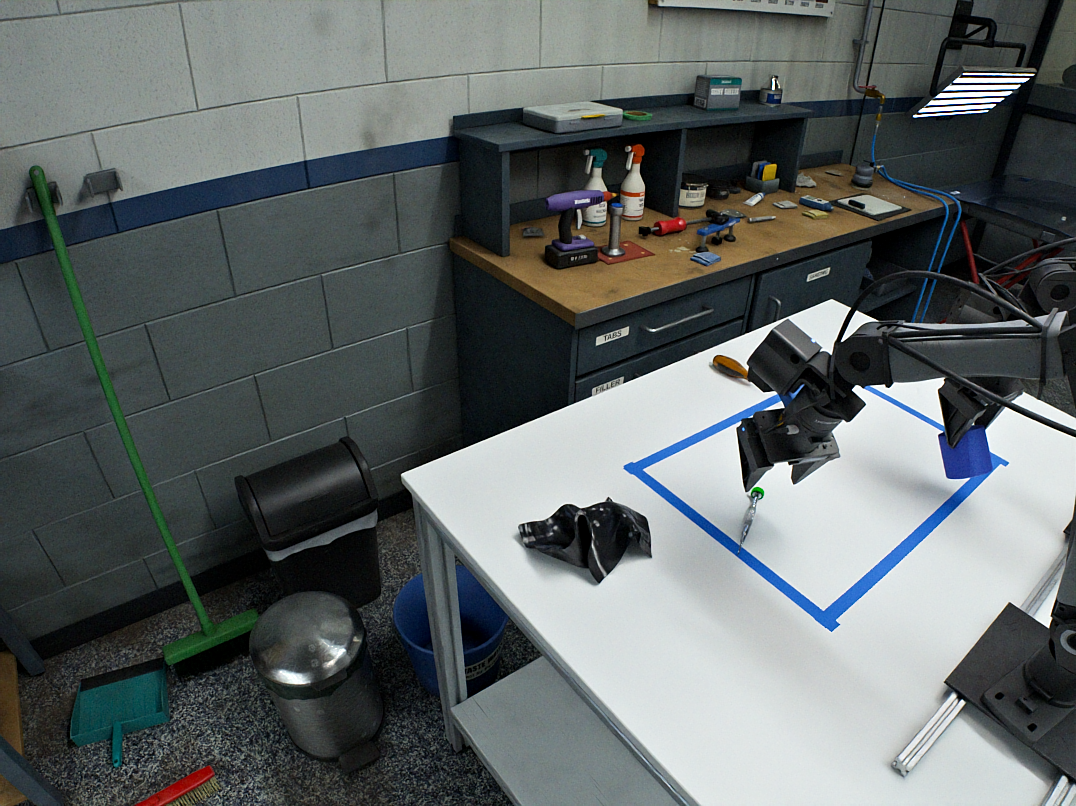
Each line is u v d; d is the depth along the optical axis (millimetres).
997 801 602
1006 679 683
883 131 2769
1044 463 1066
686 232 1848
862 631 793
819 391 734
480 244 1737
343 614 1408
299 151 1448
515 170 1809
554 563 894
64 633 1666
